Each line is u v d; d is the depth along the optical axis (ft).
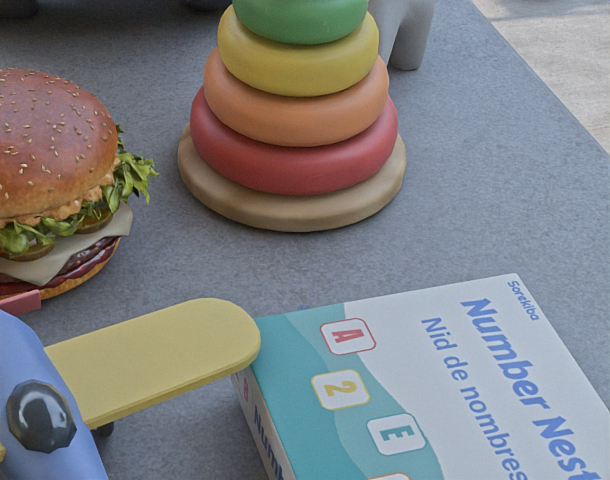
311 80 2.199
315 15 2.152
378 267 2.270
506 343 1.920
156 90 2.666
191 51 2.787
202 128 2.333
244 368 1.896
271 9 2.157
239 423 1.978
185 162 2.397
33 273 2.070
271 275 2.242
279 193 2.297
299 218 2.296
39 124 2.065
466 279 2.255
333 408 1.806
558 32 7.824
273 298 2.197
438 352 1.900
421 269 2.271
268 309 2.176
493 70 2.779
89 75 2.699
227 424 1.976
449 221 2.377
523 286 2.020
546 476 1.729
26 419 1.649
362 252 2.299
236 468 1.910
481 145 2.565
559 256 2.313
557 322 2.181
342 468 1.724
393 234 2.341
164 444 1.940
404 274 2.259
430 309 1.970
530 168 2.513
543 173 2.502
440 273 2.265
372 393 1.831
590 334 2.162
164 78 2.702
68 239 2.123
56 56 2.749
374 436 1.770
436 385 1.849
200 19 2.891
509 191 2.454
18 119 2.067
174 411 1.991
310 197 2.315
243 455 1.930
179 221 2.344
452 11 2.965
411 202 2.415
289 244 2.308
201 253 2.279
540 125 2.627
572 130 2.618
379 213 2.386
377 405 1.814
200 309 1.892
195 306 1.897
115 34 2.827
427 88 2.715
